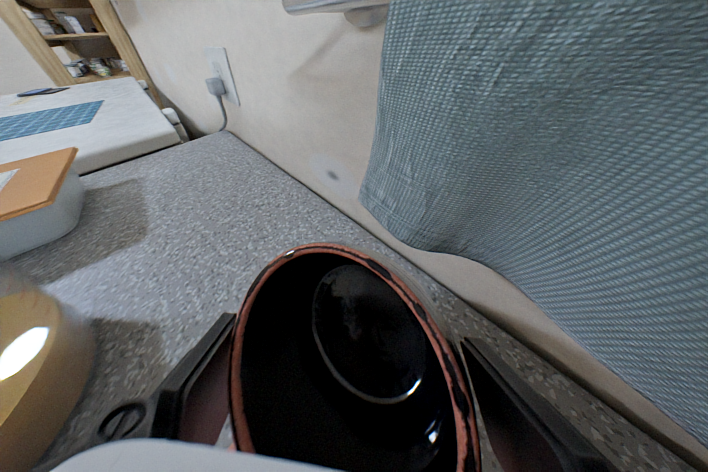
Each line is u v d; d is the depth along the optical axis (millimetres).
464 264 163
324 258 128
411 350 102
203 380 61
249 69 291
